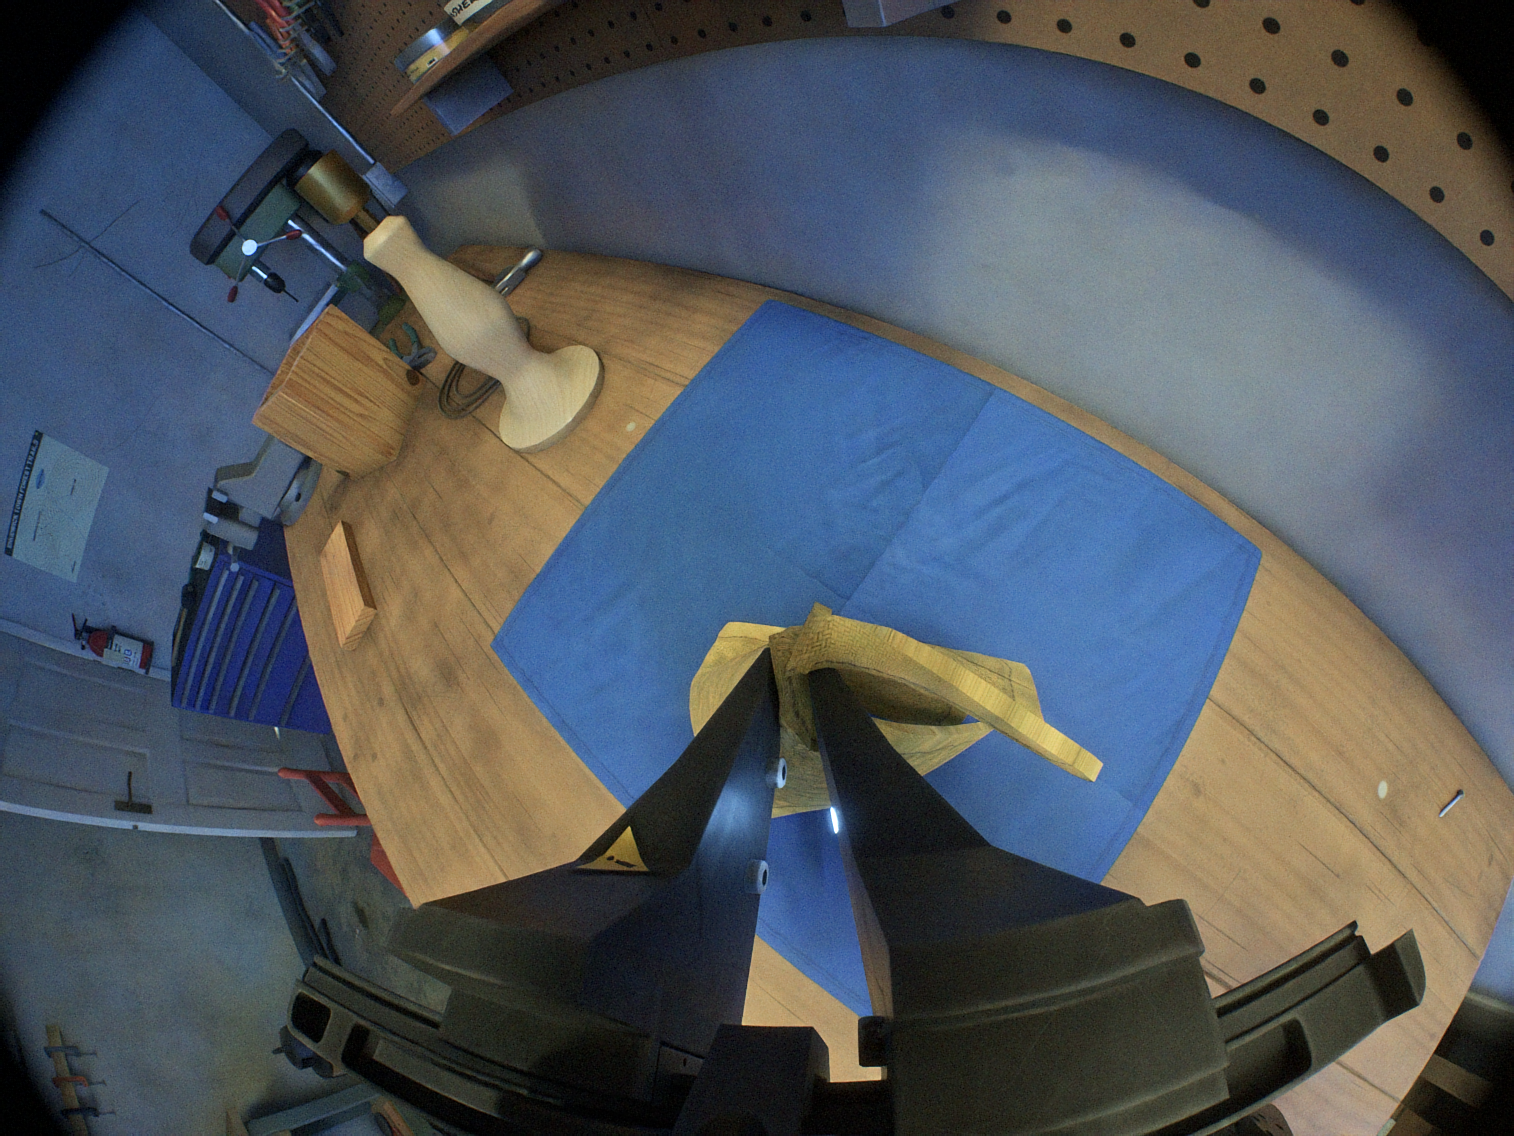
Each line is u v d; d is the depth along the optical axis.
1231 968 0.160
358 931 1.435
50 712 0.487
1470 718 0.113
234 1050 0.728
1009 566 0.274
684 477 0.363
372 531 0.503
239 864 1.484
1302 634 0.198
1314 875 0.154
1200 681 0.219
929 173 0.211
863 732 0.074
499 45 0.202
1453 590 0.106
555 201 0.463
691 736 0.304
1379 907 0.120
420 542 0.455
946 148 0.188
